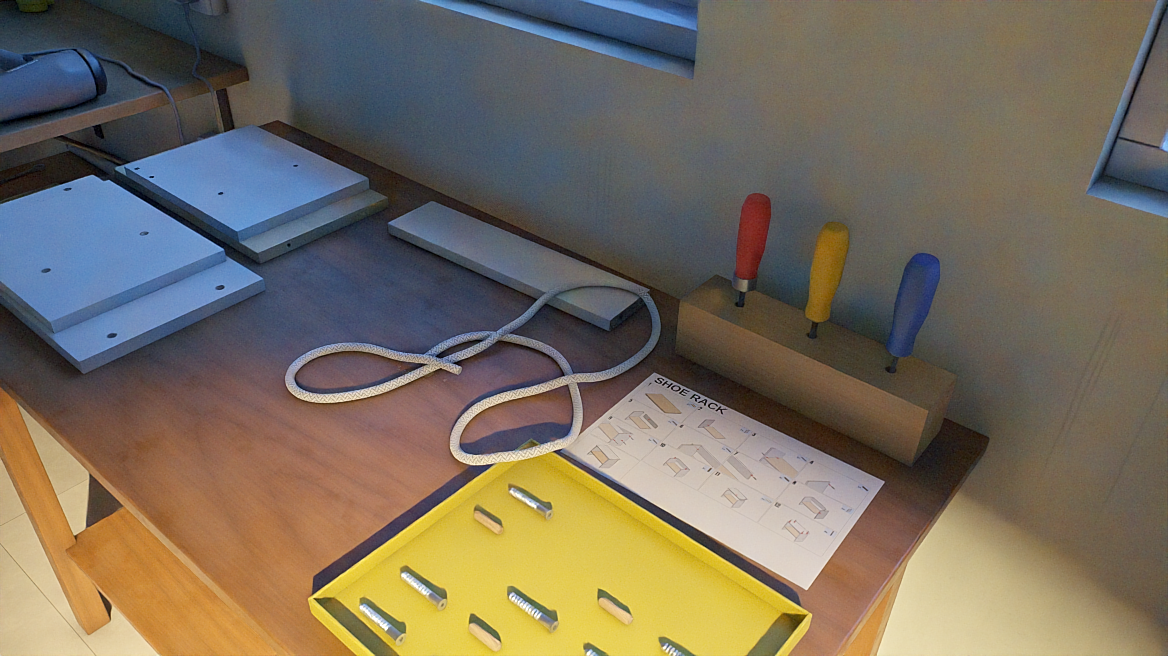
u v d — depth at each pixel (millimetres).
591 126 1097
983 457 940
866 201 901
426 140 1318
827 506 817
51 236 1120
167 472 834
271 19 1443
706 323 955
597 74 1056
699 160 1013
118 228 1140
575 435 871
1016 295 843
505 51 1137
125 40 1654
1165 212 740
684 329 979
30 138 1329
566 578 741
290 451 861
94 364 955
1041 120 763
